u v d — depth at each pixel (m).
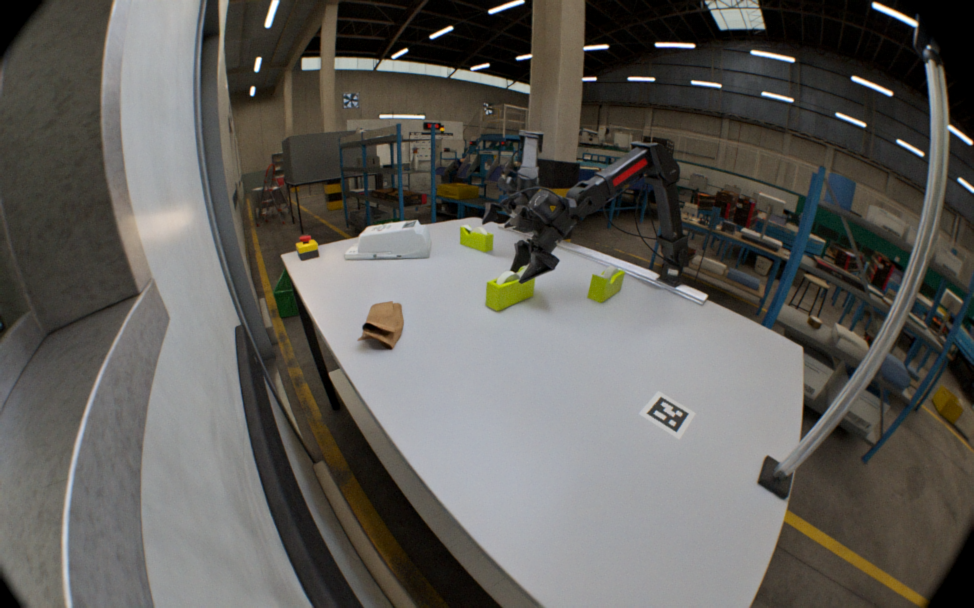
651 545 0.252
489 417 0.435
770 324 1.393
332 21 3.915
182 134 0.354
